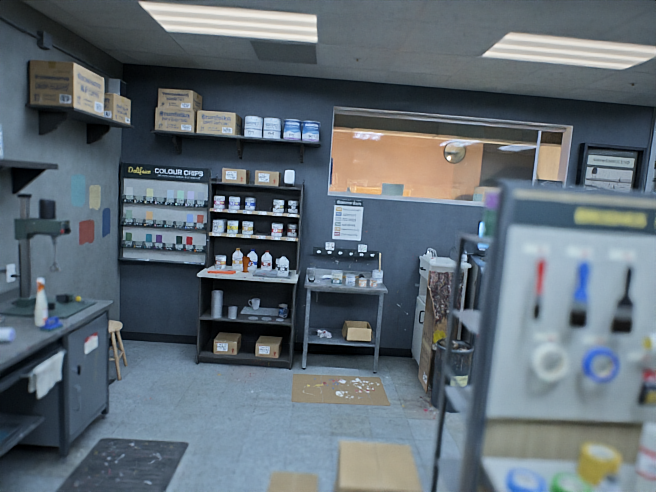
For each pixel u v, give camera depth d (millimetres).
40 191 3221
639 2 2305
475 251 4696
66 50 3411
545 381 1541
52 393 2599
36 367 2320
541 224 1465
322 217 4611
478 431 1550
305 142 4176
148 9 2919
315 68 4113
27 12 2933
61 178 3474
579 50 3101
